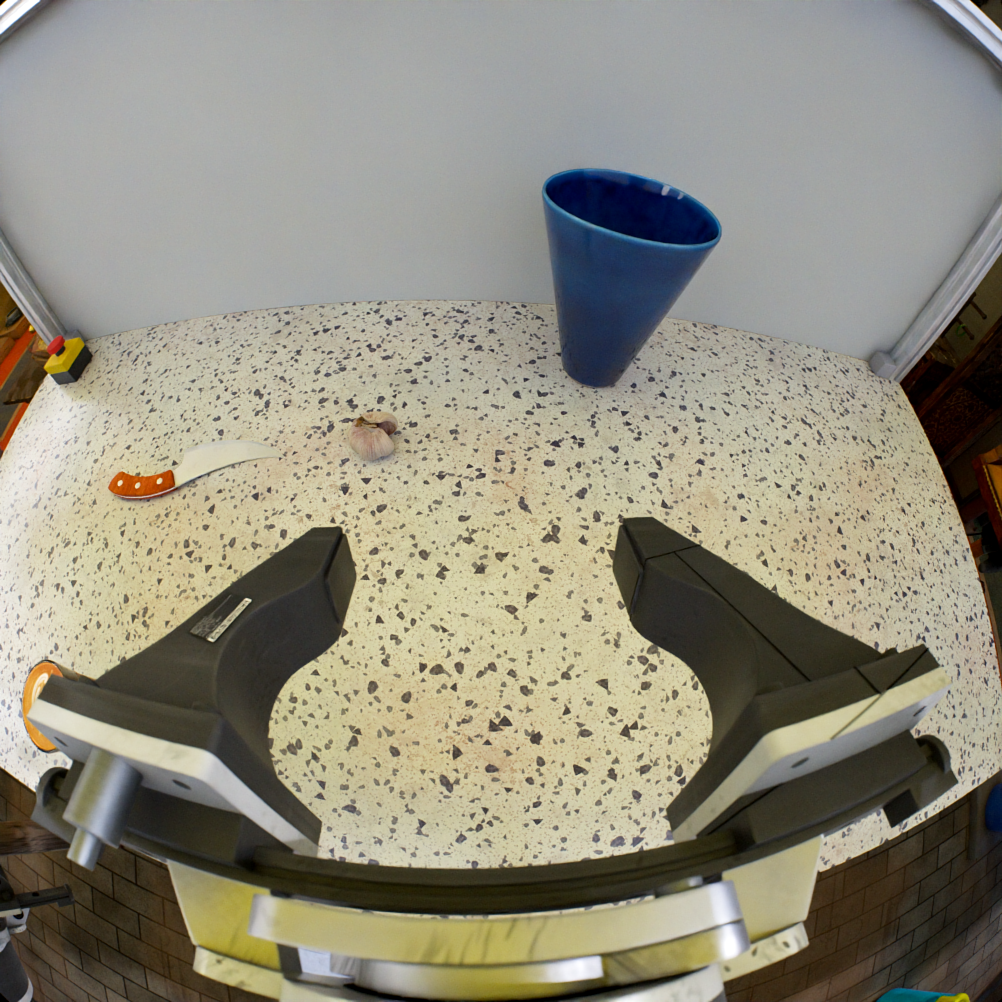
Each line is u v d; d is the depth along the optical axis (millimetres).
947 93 189
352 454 480
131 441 480
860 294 517
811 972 590
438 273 574
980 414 1176
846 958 587
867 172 341
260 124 347
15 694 292
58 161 282
